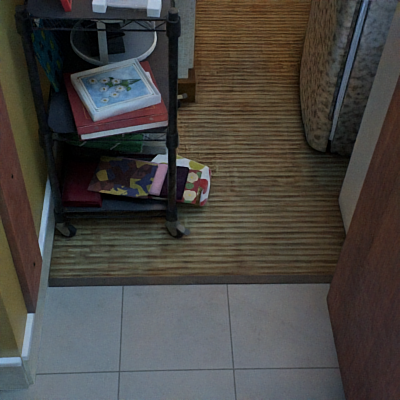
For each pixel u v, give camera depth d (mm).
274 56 2782
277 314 2018
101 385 1858
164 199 2106
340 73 2155
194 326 1981
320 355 1940
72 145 2183
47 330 1956
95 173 2133
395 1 1938
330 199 2309
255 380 1884
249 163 2400
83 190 2096
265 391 1865
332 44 2091
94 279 2064
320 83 2223
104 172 2136
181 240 2175
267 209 2270
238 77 2691
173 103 1760
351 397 1803
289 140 2480
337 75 2147
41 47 1860
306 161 2417
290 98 2625
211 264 2121
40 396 1833
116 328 1967
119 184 2106
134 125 1825
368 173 1630
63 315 1988
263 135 2491
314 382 1888
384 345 1530
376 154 1570
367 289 1647
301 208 2279
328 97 2220
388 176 1489
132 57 2023
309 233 2213
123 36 2083
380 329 1555
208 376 1886
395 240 1448
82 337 1946
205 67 2722
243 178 2354
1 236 1529
